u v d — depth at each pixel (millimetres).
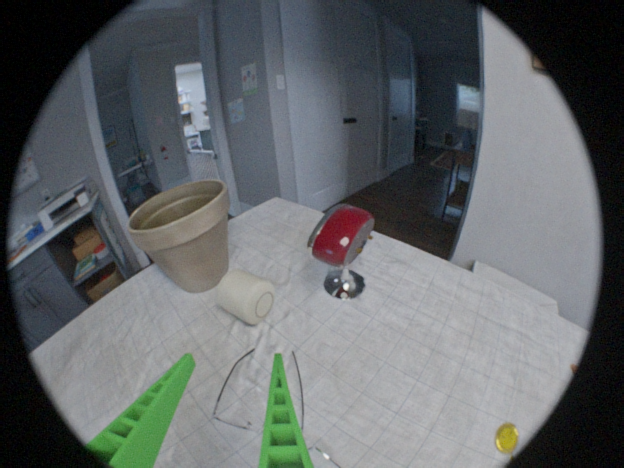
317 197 2229
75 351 300
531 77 240
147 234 321
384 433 223
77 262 1117
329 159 2138
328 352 354
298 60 1369
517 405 176
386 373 307
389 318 398
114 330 379
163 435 61
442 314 382
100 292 1136
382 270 508
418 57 4331
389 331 374
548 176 341
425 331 359
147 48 1966
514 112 344
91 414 191
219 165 2161
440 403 240
